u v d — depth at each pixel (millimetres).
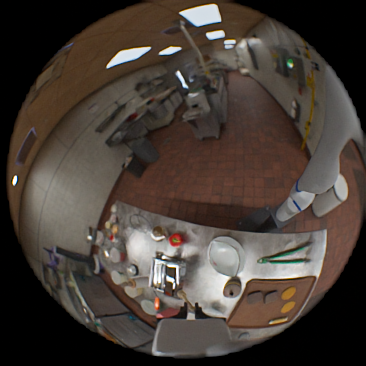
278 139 1613
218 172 1825
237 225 1252
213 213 1493
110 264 652
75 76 530
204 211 1565
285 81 1114
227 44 3171
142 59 2001
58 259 633
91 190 2255
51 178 1208
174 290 323
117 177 3003
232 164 1789
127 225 822
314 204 777
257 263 361
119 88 2536
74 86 744
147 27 432
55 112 750
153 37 866
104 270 1506
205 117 1750
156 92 4091
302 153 1241
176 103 4273
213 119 1835
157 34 790
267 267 323
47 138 971
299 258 249
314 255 194
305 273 169
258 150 1701
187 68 4093
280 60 632
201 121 1944
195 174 2004
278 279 250
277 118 1875
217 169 1865
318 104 485
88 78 937
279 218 470
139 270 556
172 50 2387
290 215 366
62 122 1273
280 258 314
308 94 609
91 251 1922
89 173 2205
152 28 511
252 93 2956
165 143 3056
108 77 1714
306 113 890
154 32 673
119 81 2434
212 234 546
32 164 632
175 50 2529
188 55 3427
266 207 1193
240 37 1597
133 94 3100
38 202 784
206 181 1829
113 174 2879
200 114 1531
